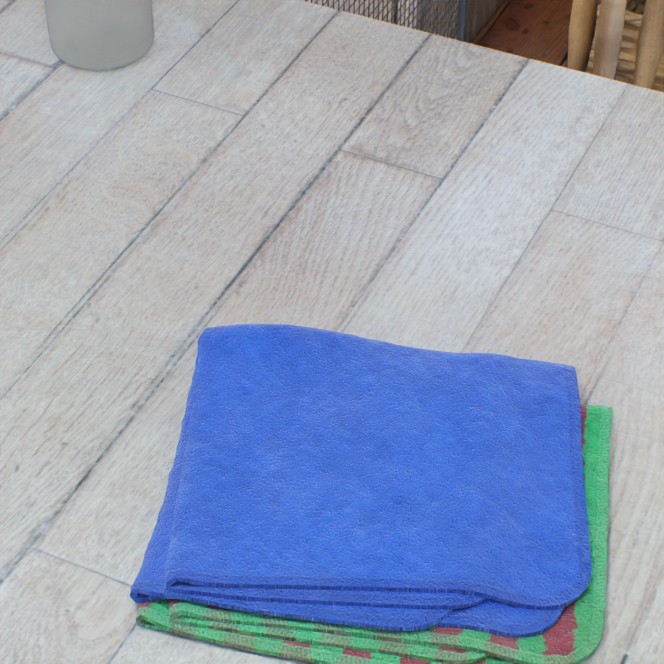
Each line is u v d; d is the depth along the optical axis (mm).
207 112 820
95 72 846
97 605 596
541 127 811
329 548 593
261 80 841
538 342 698
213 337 668
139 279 727
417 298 718
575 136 806
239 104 825
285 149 798
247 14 886
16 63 852
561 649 577
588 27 1471
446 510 606
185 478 618
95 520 625
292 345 665
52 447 653
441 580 582
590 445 648
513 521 608
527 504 616
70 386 678
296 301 717
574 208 765
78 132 808
